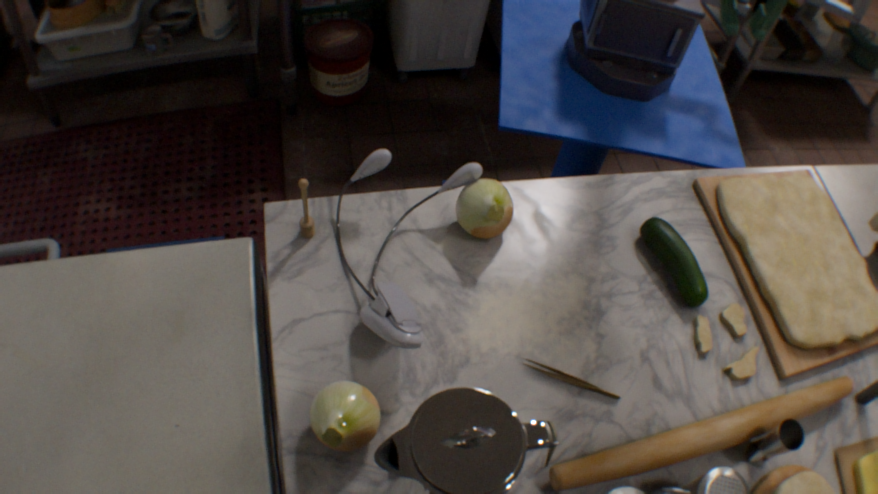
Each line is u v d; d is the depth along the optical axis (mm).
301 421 706
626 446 688
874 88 2844
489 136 2214
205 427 721
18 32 1653
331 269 820
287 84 2040
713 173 993
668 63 1117
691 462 718
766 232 885
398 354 765
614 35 1079
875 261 936
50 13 1734
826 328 799
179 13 2042
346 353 759
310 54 2034
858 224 979
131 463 681
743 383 784
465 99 2306
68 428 690
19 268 802
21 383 709
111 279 813
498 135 2222
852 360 819
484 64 2429
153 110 2145
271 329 766
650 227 863
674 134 1120
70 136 2034
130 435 700
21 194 1879
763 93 2594
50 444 673
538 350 786
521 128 1079
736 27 662
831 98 2688
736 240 898
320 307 789
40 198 1871
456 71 2388
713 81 1233
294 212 863
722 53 2258
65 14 1726
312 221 826
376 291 790
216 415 731
